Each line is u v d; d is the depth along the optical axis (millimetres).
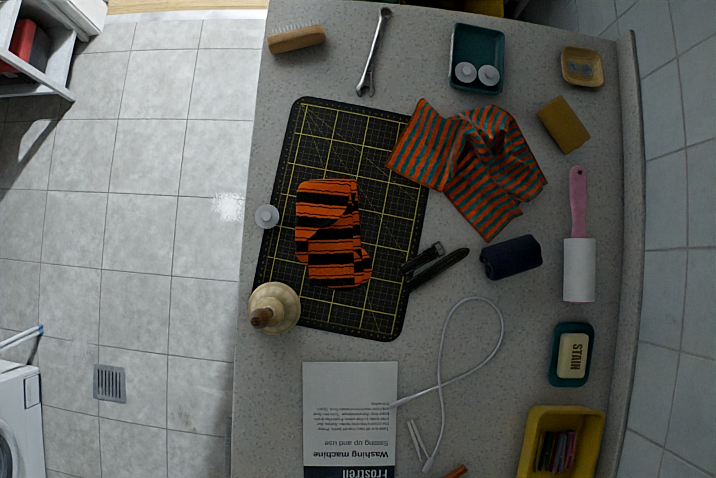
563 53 677
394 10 693
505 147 651
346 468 663
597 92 687
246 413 671
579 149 683
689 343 504
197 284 1578
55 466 1554
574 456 660
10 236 1589
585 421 655
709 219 484
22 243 1588
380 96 688
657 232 599
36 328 1530
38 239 1588
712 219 478
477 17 692
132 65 1611
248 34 1611
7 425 1277
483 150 642
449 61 690
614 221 679
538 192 662
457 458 667
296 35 655
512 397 670
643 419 579
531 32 691
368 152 683
